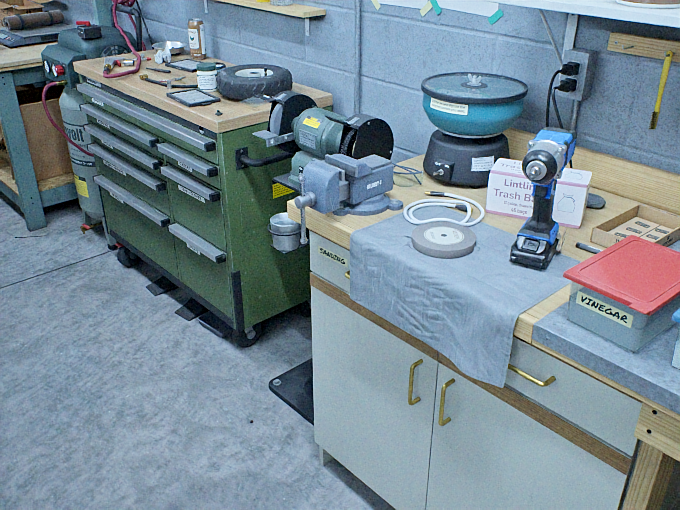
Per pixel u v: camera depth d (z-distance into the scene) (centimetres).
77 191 329.3
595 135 167.8
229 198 219.8
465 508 157.3
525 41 174.3
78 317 279.6
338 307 170.0
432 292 133.2
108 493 198.3
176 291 297.6
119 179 282.0
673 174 154.6
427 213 156.6
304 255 252.9
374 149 181.7
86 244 336.8
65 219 362.2
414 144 215.3
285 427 222.6
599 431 120.5
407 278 137.7
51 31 346.1
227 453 212.4
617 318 109.1
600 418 119.4
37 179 356.6
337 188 147.5
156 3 308.9
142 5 319.8
